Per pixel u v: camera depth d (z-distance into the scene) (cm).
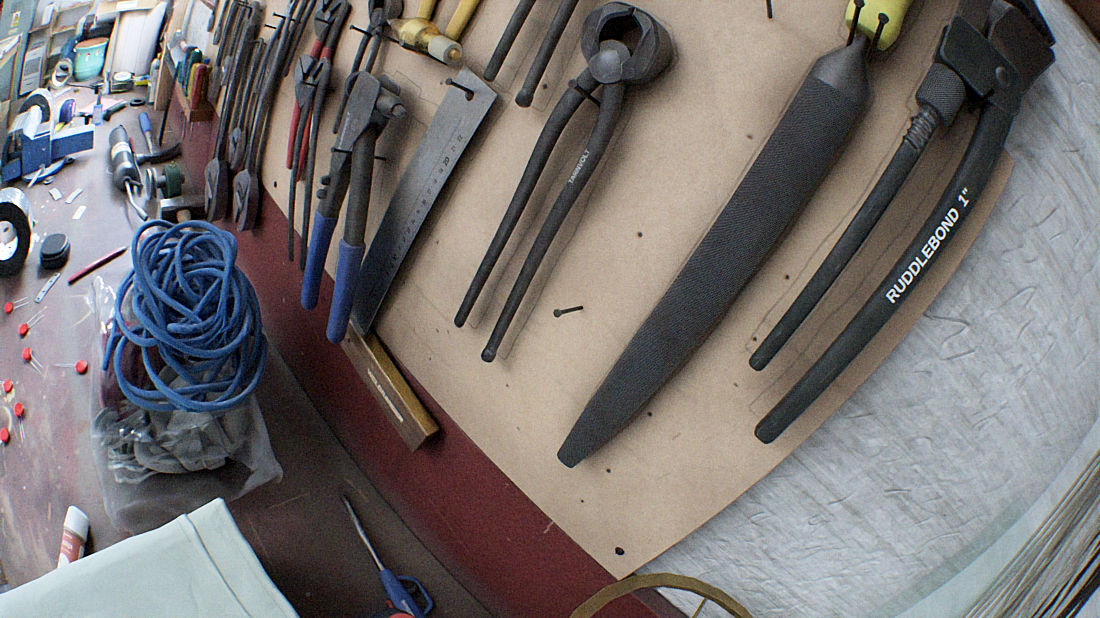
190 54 59.9
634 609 32.2
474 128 28.6
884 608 21.3
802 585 25.4
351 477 51.0
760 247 19.9
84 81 81.8
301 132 39.4
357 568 42.2
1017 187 13.2
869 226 16.1
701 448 25.9
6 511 14.9
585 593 35.0
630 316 26.7
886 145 16.3
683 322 22.7
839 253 17.1
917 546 19.8
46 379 31.7
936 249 14.5
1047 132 10.4
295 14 41.1
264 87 44.7
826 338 20.4
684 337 23.0
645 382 24.9
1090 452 8.8
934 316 18.1
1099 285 9.2
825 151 17.0
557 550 35.4
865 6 12.9
